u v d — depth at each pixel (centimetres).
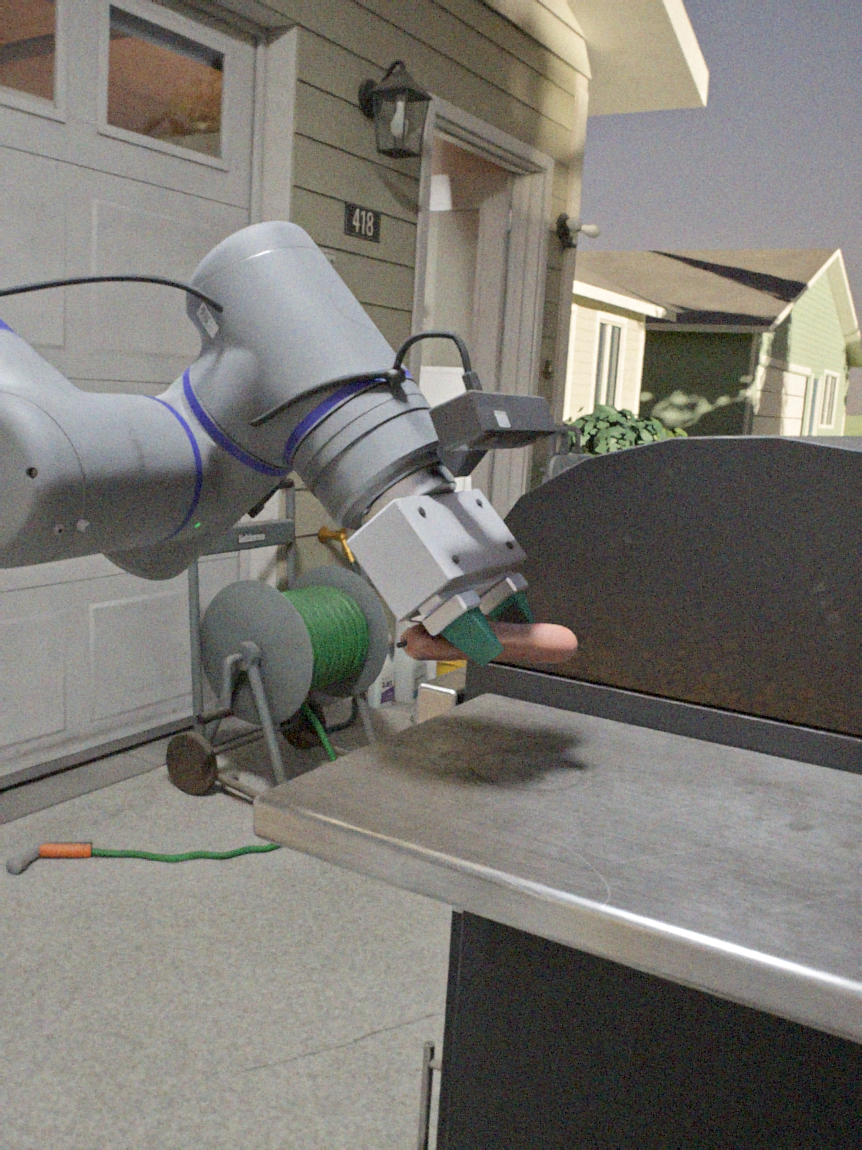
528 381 453.7
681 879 52.6
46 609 267.0
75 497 56.0
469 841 55.8
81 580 275.7
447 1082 94.2
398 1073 164.0
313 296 65.2
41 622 265.6
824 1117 74.5
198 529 70.2
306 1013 178.7
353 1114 153.7
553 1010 85.7
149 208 276.8
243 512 73.1
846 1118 73.7
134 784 275.7
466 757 68.8
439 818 58.6
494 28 387.8
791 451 70.3
